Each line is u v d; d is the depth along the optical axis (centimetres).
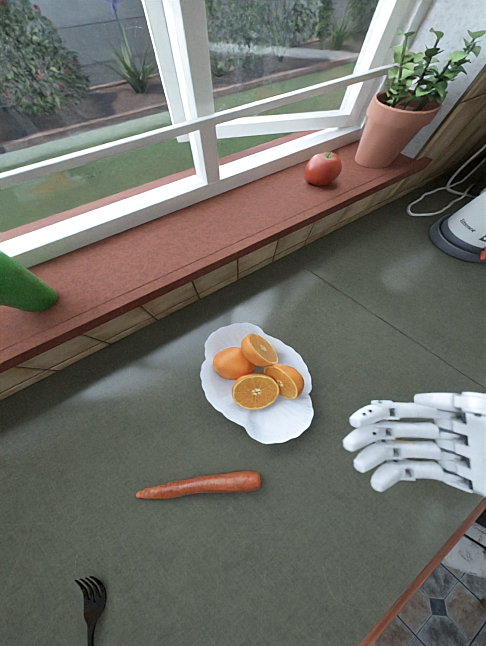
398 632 82.1
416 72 34.1
